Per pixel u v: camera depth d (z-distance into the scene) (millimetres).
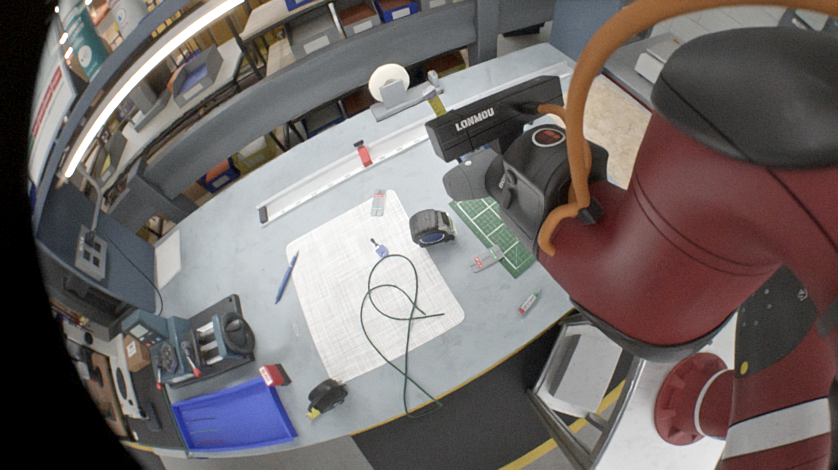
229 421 233
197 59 915
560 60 928
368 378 379
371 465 707
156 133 735
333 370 377
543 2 1127
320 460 665
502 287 495
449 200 603
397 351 414
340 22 1287
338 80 855
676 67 73
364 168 634
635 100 817
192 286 410
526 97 217
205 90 885
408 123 736
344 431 305
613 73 901
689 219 68
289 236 532
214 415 224
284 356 375
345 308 453
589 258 143
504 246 541
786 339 98
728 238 56
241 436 220
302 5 998
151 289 344
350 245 531
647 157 89
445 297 480
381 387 371
